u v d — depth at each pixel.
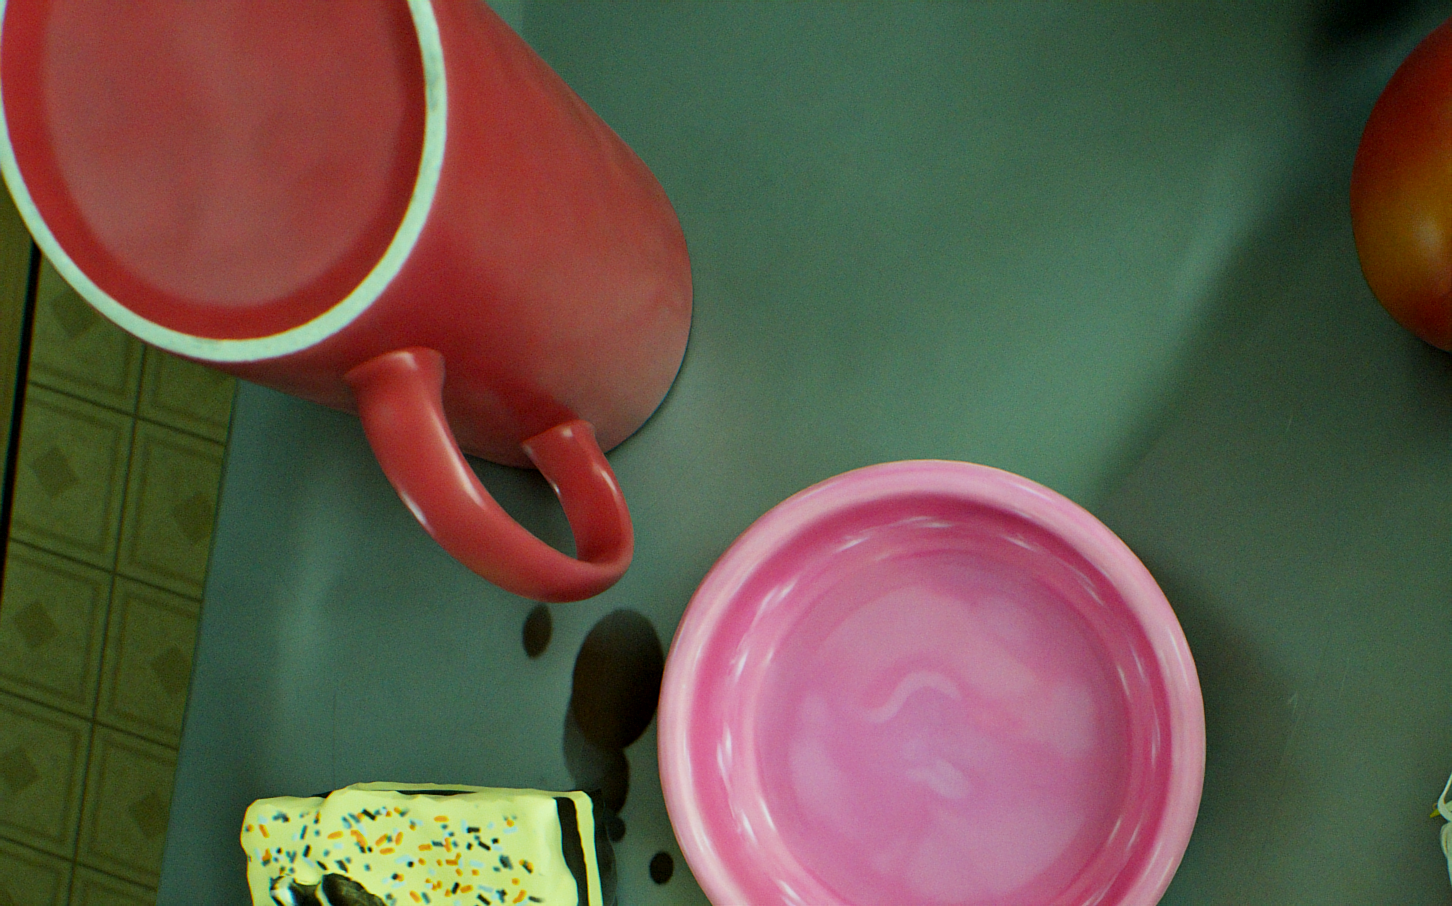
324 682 0.306
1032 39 0.260
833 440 0.280
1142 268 0.265
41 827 1.221
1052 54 0.260
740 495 0.285
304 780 0.312
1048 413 0.273
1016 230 0.267
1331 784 0.281
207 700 0.311
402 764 0.308
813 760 0.286
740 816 0.284
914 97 0.264
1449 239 0.211
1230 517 0.273
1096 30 0.258
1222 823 0.286
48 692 1.192
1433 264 0.216
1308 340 0.264
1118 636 0.268
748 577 0.260
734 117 0.270
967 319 0.272
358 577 0.300
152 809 1.202
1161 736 0.265
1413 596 0.272
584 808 0.286
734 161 0.271
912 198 0.268
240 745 0.312
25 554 1.167
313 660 0.305
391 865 0.270
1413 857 0.282
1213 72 0.257
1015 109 0.263
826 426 0.280
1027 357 0.272
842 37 0.264
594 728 0.299
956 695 0.279
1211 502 0.273
